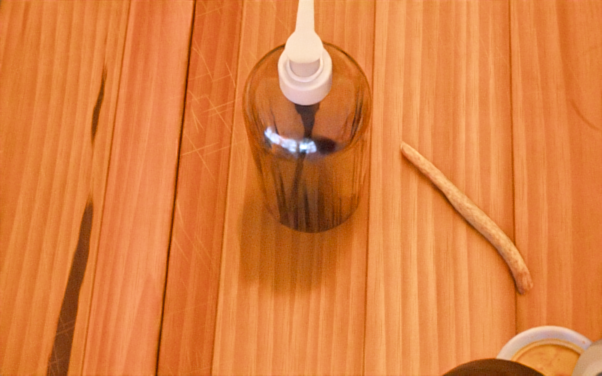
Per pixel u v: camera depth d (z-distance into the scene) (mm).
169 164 627
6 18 669
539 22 654
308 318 590
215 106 641
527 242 601
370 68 646
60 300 599
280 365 580
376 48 651
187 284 600
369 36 654
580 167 617
